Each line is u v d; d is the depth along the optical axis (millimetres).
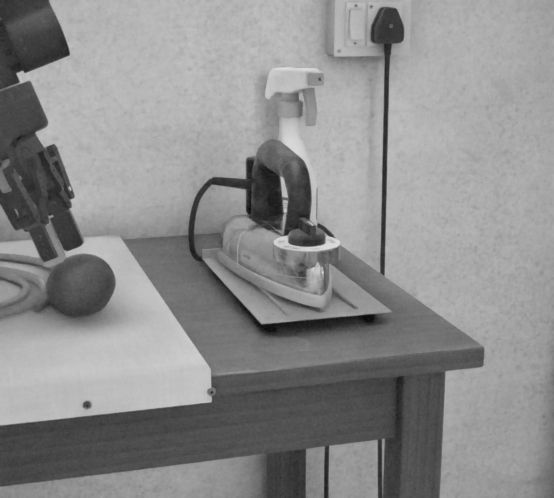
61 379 974
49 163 1103
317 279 1134
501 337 1700
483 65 1579
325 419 1090
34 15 1062
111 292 1108
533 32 1589
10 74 1067
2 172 1030
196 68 1461
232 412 1059
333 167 1552
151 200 1488
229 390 1016
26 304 1142
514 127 1618
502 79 1593
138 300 1184
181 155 1484
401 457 1112
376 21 1473
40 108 1080
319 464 1663
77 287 1076
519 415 1745
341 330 1127
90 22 1407
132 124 1455
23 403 959
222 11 1453
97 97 1433
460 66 1570
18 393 956
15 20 1058
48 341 1057
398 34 1471
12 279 1236
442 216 1620
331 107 1529
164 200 1493
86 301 1084
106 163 1458
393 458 1130
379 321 1155
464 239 1640
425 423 1109
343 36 1475
